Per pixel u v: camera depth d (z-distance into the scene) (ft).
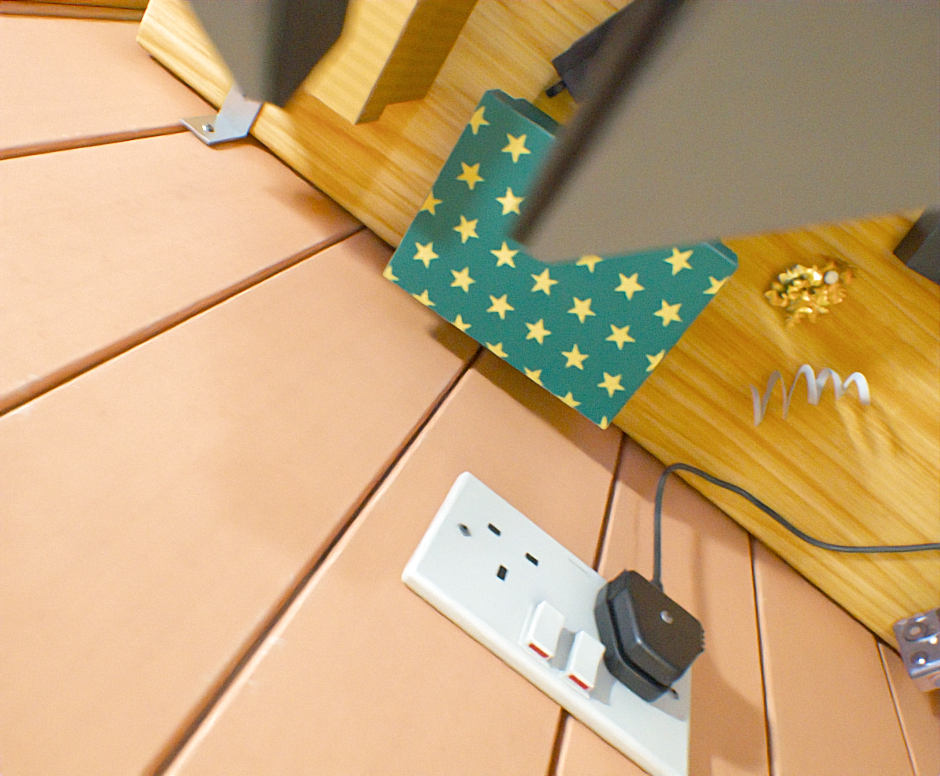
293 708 0.821
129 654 0.759
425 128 1.652
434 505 1.216
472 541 1.153
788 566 1.854
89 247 1.173
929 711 1.745
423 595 1.041
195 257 1.322
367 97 1.280
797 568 1.819
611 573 1.380
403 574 1.045
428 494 1.228
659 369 1.718
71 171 1.286
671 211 0.164
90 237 1.192
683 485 1.838
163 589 0.833
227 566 0.904
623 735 1.047
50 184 1.227
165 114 1.633
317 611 0.933
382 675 0.921
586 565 1.287
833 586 1.808
